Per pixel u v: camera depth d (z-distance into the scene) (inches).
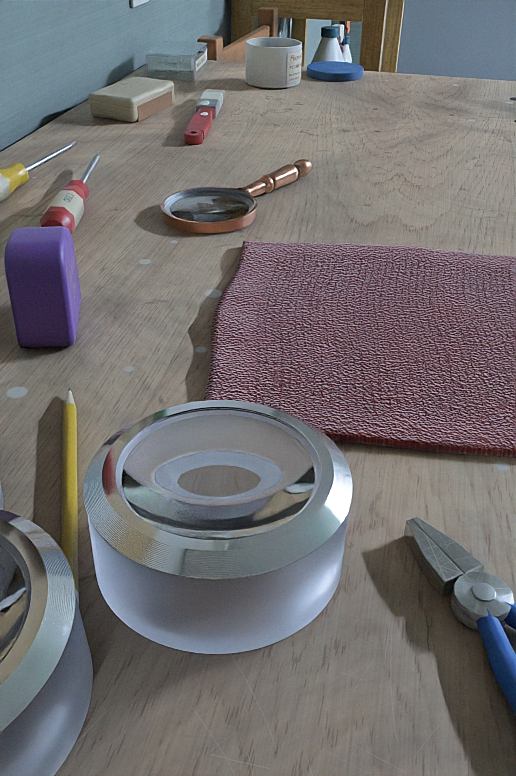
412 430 16.65
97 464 12.83
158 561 11.16
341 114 38.77
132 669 11.80
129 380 18.40
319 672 11.82
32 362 18.97
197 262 23.95
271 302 21.42
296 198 28.77
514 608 12.40
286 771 10.51
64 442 16.01
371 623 12.61
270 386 18.01
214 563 11.08
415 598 13.06
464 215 27.69
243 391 17.74
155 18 49.47
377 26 63.47
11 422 16.93
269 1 64.21
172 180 30.14
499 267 23.67
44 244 18.30
